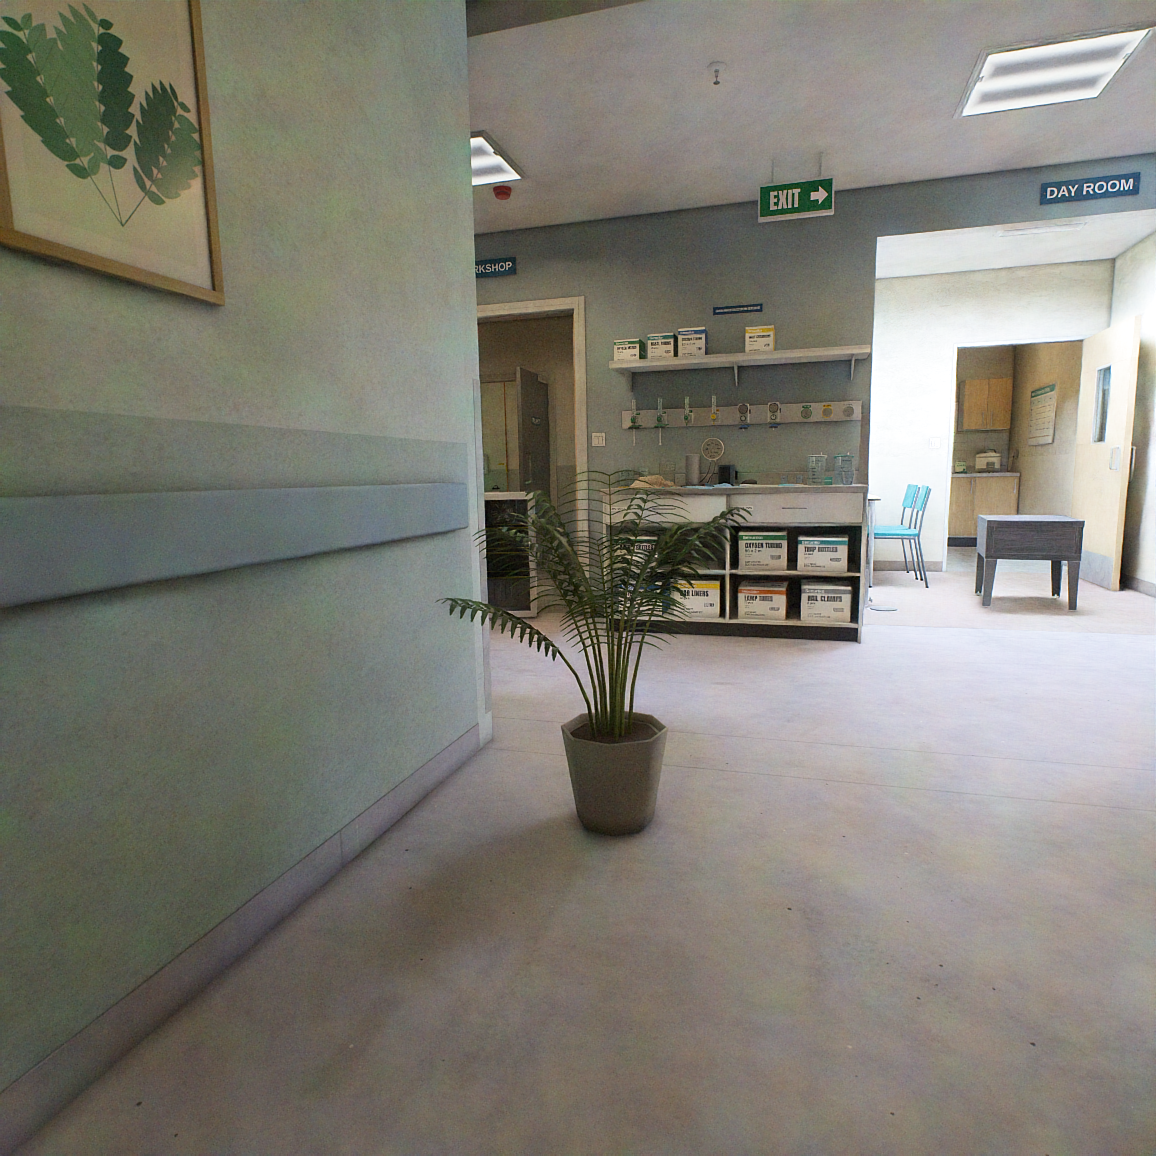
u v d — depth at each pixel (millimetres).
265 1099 1169
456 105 2370
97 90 1164
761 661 3812
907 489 6806
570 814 2132
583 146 3675
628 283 4737
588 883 1770
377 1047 1271
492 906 1682
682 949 1518
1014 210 4087
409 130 2096
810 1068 1209
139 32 1235
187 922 1391
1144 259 5723
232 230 1460
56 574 1083
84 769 1183
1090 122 3520
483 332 8421
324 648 1774
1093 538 6082
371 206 1922
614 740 2011
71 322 1145
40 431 1102
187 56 1330
